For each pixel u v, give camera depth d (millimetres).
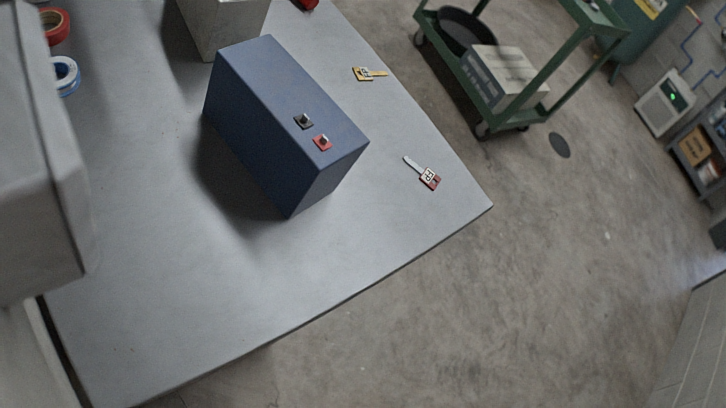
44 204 134
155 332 337
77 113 425
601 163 2382
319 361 1258
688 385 1303
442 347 1400
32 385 173
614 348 1617
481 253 1680
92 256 195
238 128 431
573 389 1436
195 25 516
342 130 395
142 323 338
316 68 572
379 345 1343
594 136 2525
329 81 566
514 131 2205
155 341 333
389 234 465
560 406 1376
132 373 311
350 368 1272
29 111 137
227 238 406
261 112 390
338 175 421
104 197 387
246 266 397
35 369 199
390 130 551
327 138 384
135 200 397
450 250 1640
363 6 2382
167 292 360
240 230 415
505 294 1604
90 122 425
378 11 2402
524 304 1604
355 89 573
